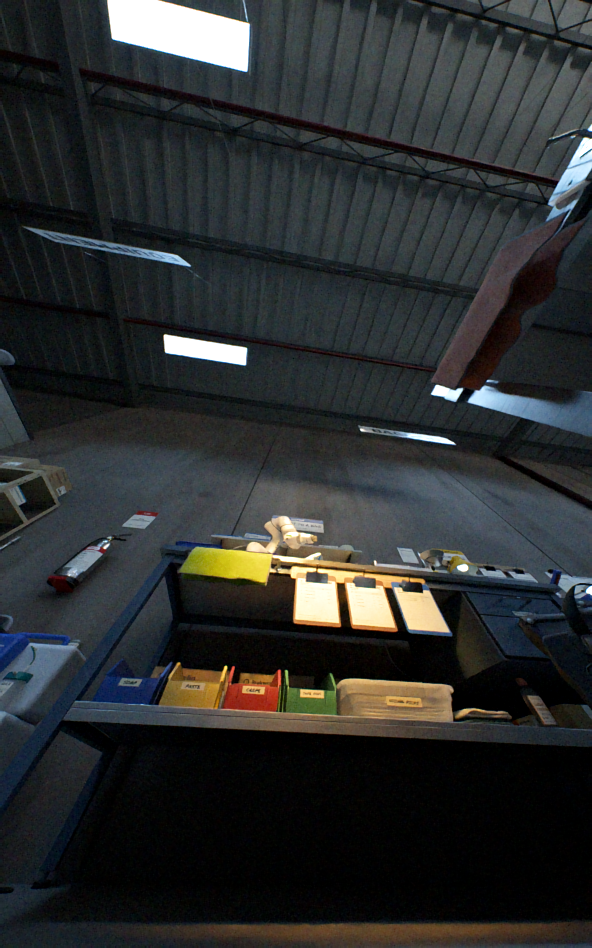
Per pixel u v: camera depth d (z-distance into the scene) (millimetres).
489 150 3559
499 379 661
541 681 1044
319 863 833
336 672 1353
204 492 2764
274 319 4800
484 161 3620
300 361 5241
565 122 3405
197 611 1428
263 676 1047
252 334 4986
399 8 2925
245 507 2621
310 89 3264
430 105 3341
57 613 1415
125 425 4293
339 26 3016
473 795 1022
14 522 1934
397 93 3290
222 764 998
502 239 4082
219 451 3871
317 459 4178
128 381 4933
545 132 3458
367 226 4018
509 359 631
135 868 779
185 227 4083
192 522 2284
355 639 1531
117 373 5479
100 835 821
